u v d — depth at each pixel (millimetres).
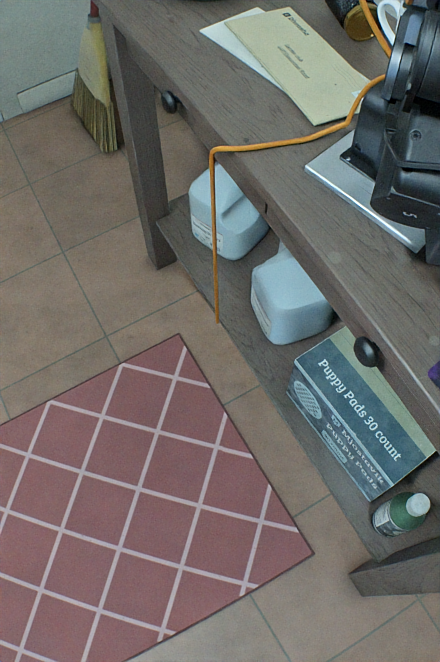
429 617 1055
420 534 953
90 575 1105
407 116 372
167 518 1163
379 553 940
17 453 1230
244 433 1256
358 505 983
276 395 1086
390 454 866
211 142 729
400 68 424
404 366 463
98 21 1385
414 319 482
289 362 1119
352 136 576
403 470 853
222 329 1380
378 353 580
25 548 1129
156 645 1038
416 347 469
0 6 1424
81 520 1160
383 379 927
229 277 1214
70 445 1239
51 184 1616
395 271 505
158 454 1229
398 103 460
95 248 1500
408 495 847
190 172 1626
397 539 951
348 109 600
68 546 1133
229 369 1330
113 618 1063
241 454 1228
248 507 1172
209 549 1131
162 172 1167
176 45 673
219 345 1360
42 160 1666
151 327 1385
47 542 1136
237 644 1043
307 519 1163
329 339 963
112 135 1641
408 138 327
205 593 1088
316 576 1106
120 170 1635
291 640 1045
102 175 1627
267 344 1138
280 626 1059
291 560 1118
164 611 1071
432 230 419
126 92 941
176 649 1039
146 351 1348
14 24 1496
